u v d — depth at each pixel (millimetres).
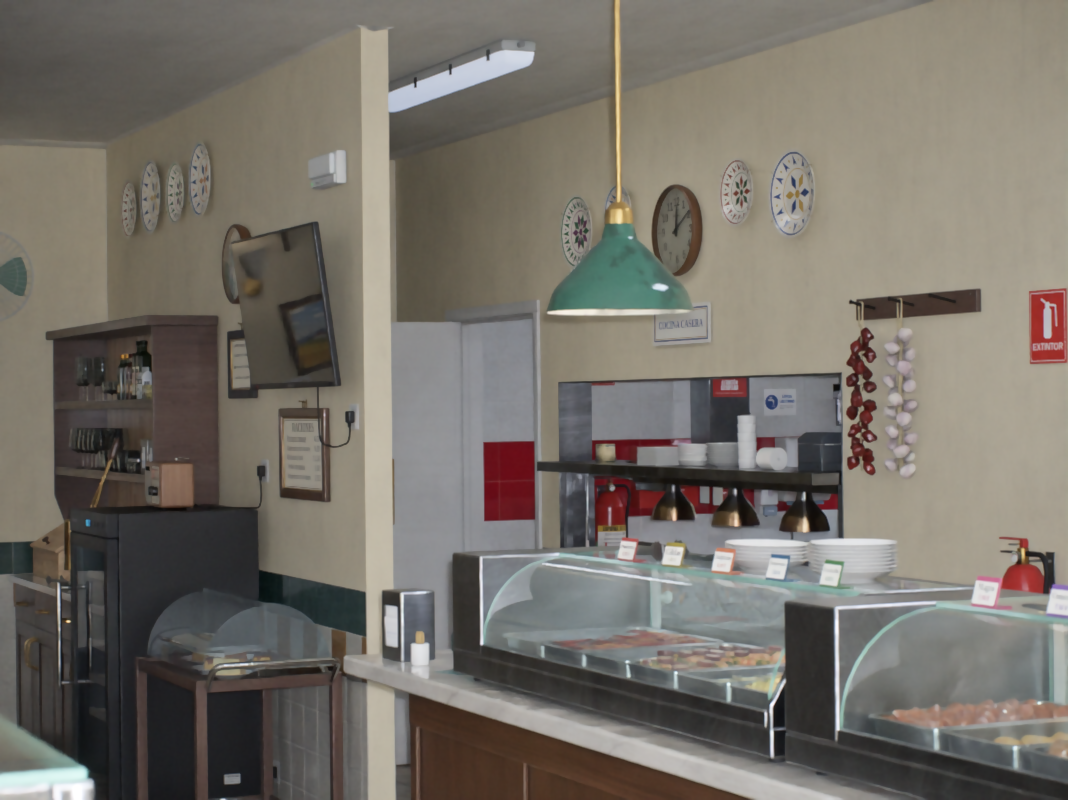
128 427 10039
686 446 8264
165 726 8028
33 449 10315
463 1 6875
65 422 10320
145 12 7005
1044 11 6341
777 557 3695
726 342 8035
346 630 7446
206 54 7845
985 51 6599
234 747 8134
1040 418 6374
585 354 9101
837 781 3218
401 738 10249
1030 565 6262
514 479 11323
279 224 8076
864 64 7194
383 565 7299
